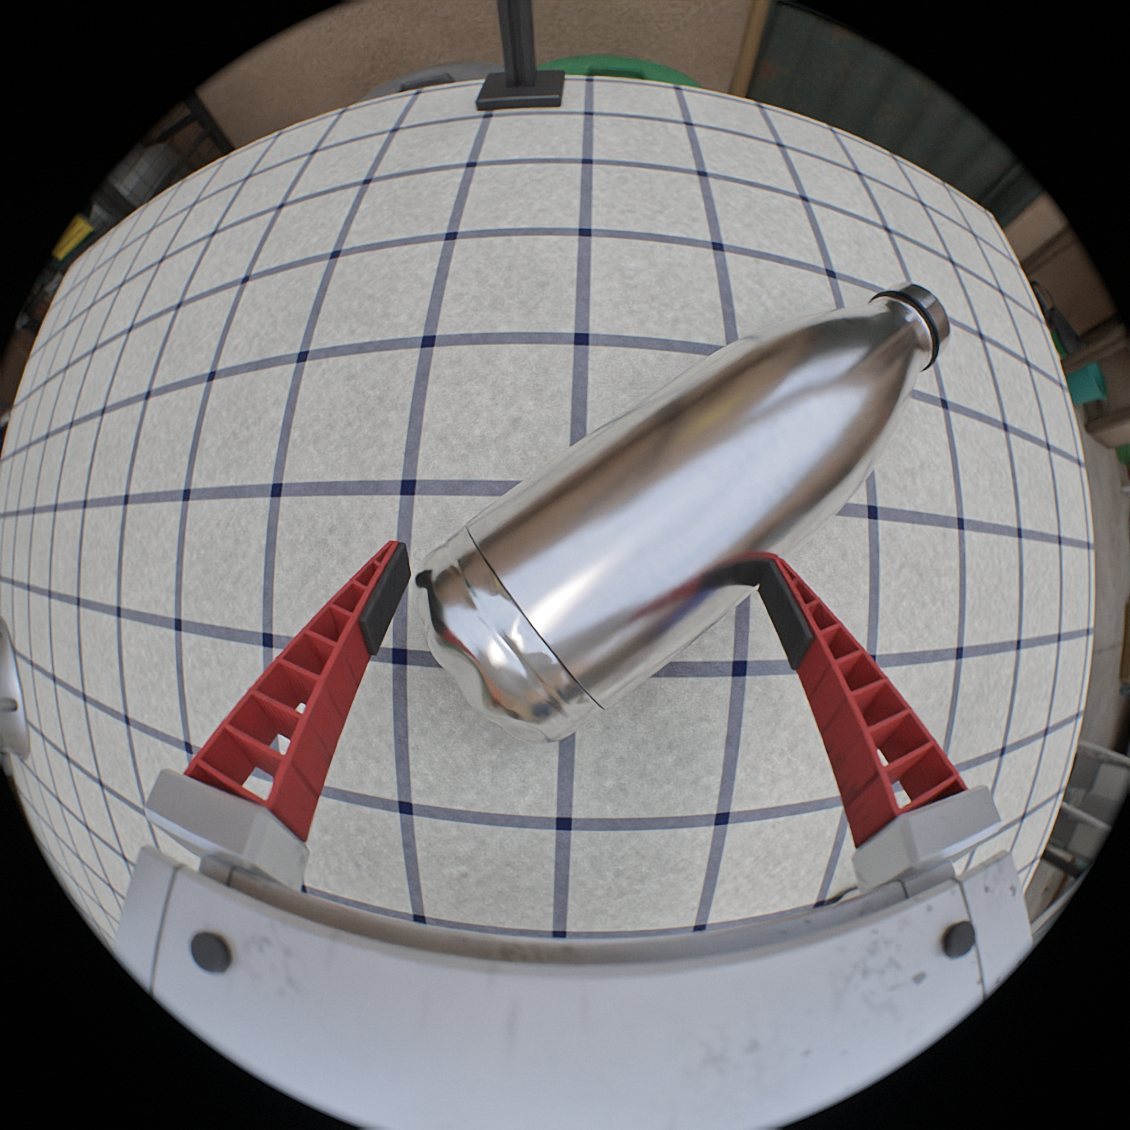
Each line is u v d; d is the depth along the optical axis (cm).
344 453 18.1
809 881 16.8
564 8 38.4
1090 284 52.9
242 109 46.1
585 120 19.7
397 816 17.1
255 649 17.5
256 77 37.2
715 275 18.8
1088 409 92.9
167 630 17.5
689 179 19.3
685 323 18.5
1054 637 17.6
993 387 18.6
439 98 20.1
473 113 19.8
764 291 18.7
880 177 19.9
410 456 18.1
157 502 18.0
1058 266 59.5
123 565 17.8
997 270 19.5
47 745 16.6
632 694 17.5
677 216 19.0
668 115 19.9
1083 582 17.8
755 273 18.8
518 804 17.2
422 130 19.7
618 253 18.8
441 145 19.5
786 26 35.9
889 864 5.2
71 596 17.6
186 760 17.1
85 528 17.9
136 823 16.6
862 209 19.4
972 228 19.8
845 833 17.0
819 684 9.1
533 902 16.8
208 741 6.1
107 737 17.0
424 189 19.2
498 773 17.3
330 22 29.3
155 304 19.0
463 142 19.5
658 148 19.5
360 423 18.2
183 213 19.8
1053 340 74.7
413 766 17.3
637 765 17.3
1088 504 18.2
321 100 55.1
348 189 19.3
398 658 17.6
